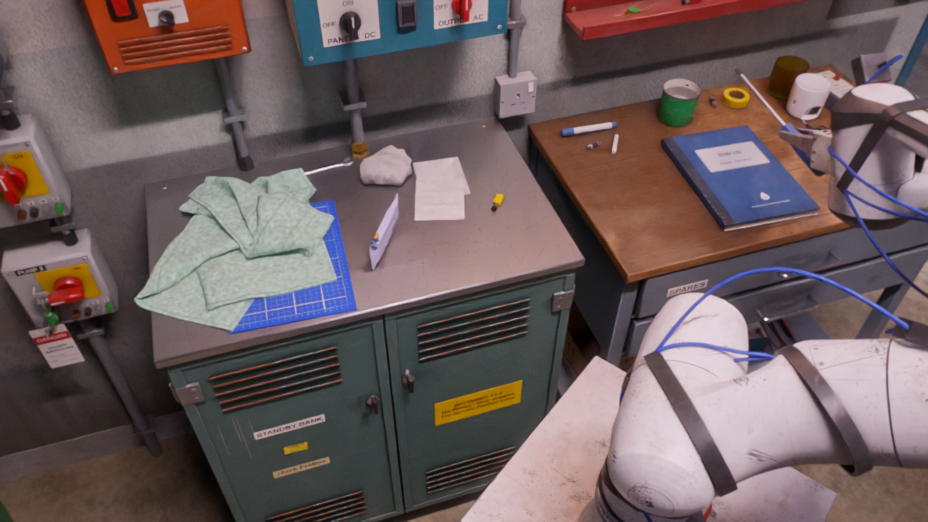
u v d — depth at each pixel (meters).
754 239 1.503
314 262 1.401
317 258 1.409
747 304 1.651
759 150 1.676
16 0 1.269
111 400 2.002
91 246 1.585
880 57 1.075
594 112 1.815
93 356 1.875
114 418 2.055
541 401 1.742
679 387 0.714
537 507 1.049
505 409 1.717
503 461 1.874
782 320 2.211
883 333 2.429
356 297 1.349
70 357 1.705
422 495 1.876
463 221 1.488
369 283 1.373
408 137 1.683
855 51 1.960
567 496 1.060
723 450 0.679
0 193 1.403
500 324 1.482
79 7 1.306
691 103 1.723
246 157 1.587
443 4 1.327
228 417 1.429
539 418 1.792
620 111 1.817
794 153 1.696
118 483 2.081
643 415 0.712
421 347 1.464
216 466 1.518
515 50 1.611
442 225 1.480
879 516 1.999
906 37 1.982
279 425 1.496
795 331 2.195
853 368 0.645
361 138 1.610
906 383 0.615
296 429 1.523
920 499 2.032
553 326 1.551
